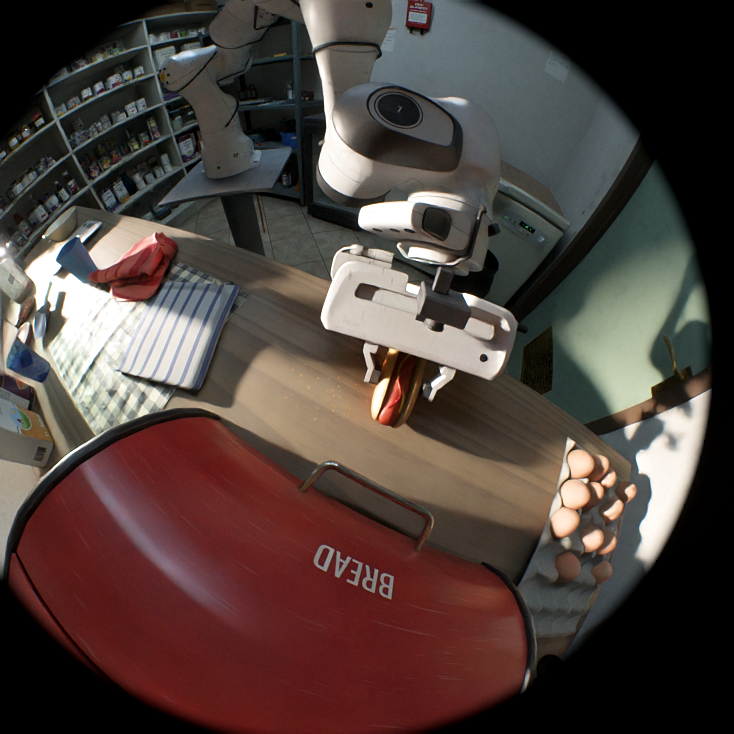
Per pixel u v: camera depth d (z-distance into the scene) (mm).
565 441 237
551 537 162
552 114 522
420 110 110
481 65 529
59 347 300
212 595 76
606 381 454
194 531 103
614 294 473
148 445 137
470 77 648
